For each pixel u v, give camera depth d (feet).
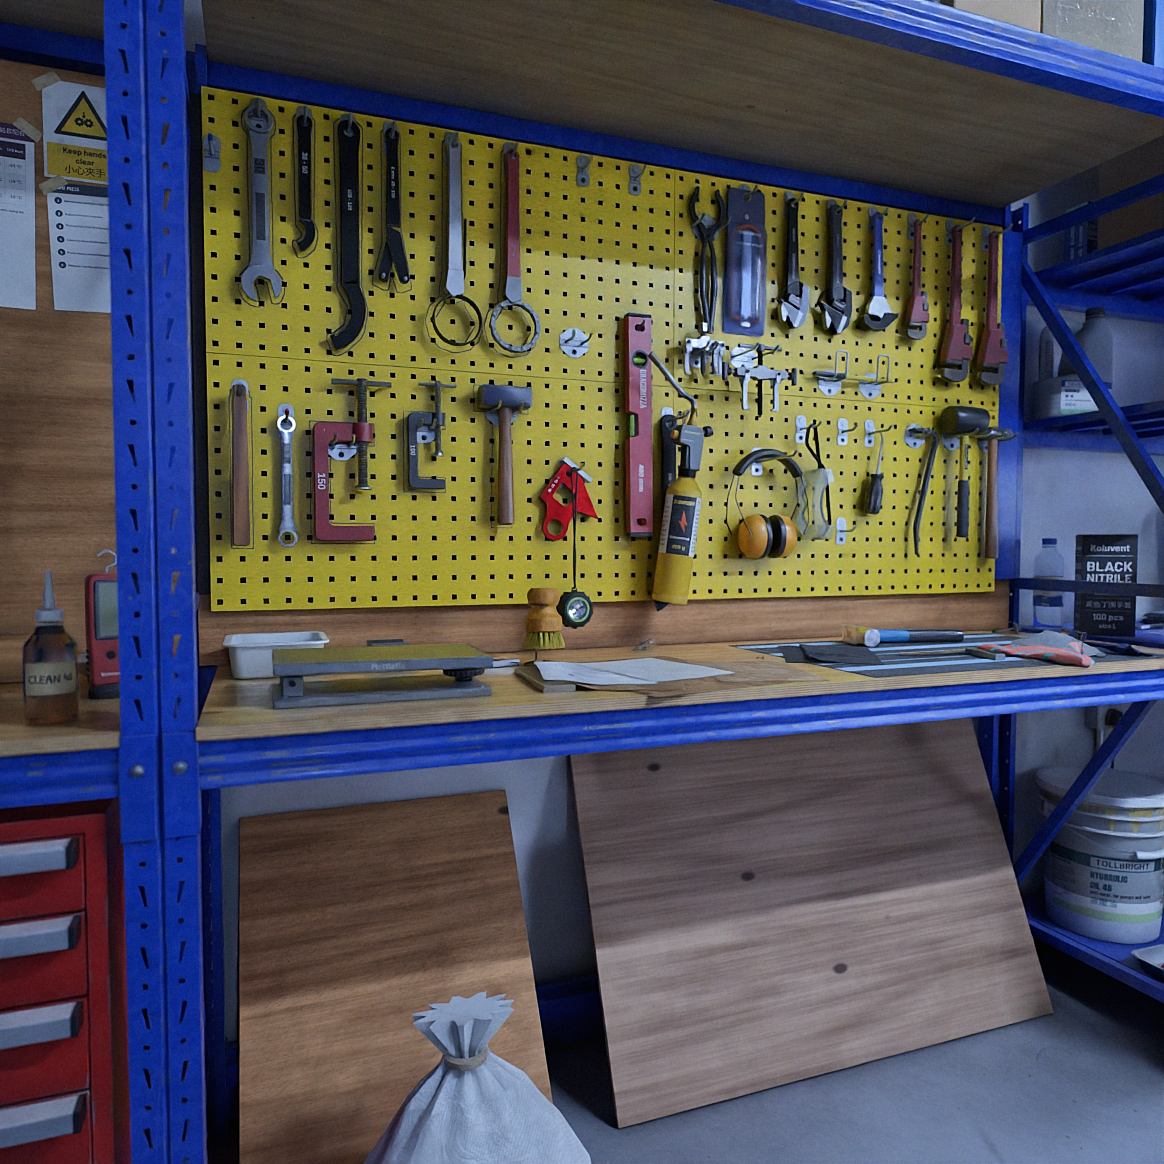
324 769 3.527
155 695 3.290
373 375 5.236
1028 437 7.274
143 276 3.211
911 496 6.682
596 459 5.721
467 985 5.206
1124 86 4.983
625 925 5.713
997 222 7.050
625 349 5.713
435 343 5.302
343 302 5.096
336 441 5.063
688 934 5.834
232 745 3.394
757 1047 5.724
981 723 7.348
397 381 5.230
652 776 6.147
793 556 6.314
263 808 5.373
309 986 4.949
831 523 6.423
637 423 5.705
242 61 4.916
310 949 5.048
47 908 3.228
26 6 4.413
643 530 5.718
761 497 6.194
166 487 3.270
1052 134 5.783
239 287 4.889
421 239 5.245
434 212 5.266
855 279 6.406
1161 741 8.323
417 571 5.324
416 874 5.447
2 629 4.597
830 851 6.415
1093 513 7.861
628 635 5.928
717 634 6.181
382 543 5.239
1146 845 6.671
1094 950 6.671
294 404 5.022
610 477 5.763
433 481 5.251
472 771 5.849
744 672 4.699
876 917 6.352
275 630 5.096
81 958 3.276
